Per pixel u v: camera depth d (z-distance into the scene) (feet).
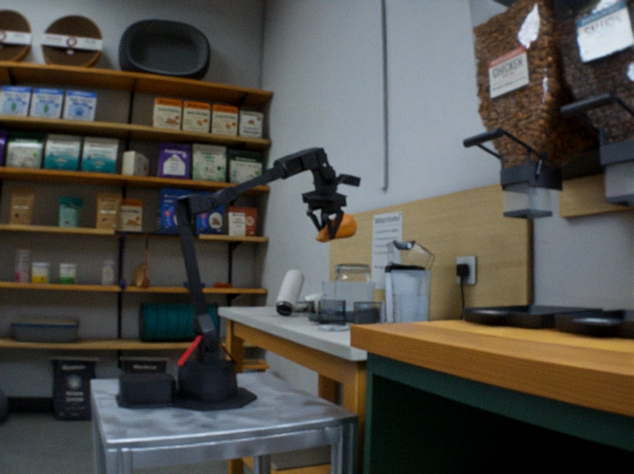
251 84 11.617
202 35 10.531
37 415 8.876
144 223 10.396
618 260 3.341
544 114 2.773
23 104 8.605
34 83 9.461
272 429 2.817
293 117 9.592
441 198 5.236
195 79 10.420
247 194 11.205
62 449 7.251
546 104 2.772
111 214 9.337
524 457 3.336
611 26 2.266
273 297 10.147
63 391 8.821
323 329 4.239
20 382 9.031
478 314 2.817
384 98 6.443
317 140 8.478
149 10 10.614
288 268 9.443
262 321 5.082
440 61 5.416
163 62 10.517
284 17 10.468
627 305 3.243
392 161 6.289
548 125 2.826
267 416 3.034
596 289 3.511
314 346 3.880
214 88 10.341
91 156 9.178
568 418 1.577
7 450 6.759
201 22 11.149
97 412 2.982
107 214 9.302
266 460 4.294
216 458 2.646
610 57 2.312
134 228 9.731
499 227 4.431
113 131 9.579
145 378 3.192
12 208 8.554
